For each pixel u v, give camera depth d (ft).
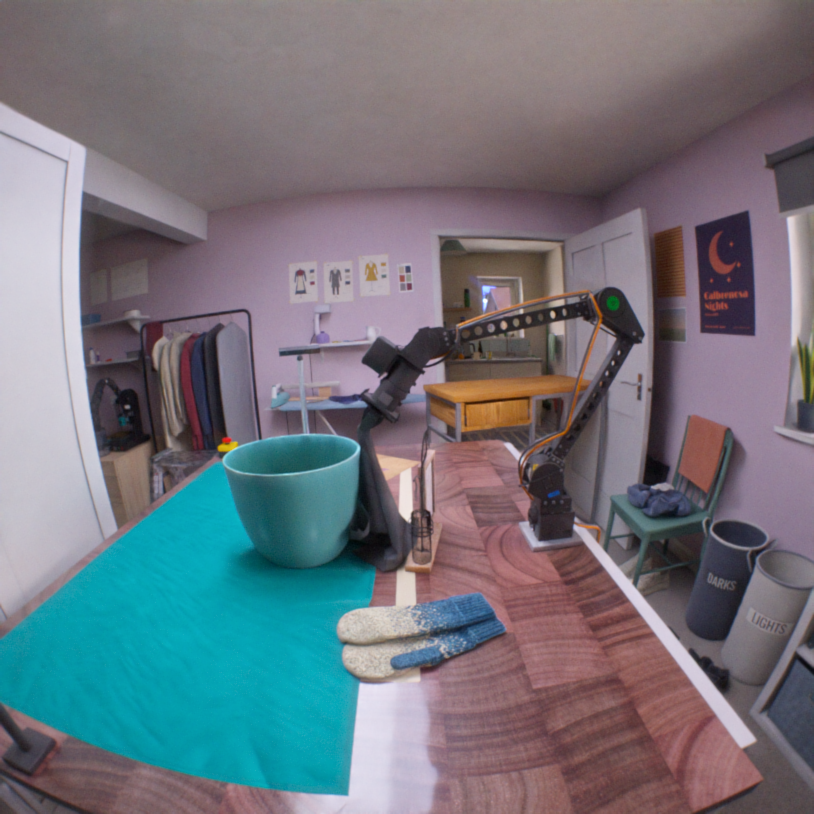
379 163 7.054
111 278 8.757
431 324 9.263
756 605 3.202
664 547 6.387
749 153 3.664
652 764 0.943
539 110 4.778
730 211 4.415
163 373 7.675
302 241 8.800
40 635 1.500
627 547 6.907
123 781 0.860
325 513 2.429
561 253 15.011
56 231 2.422
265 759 1.116
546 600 2.130
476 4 2.610
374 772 1.099
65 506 2.624
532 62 3.563
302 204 8.607
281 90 4.042
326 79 3.941
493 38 3.163
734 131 3.793
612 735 1.130
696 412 6.028
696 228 5.333
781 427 3.907
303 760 1.134
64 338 2.689
